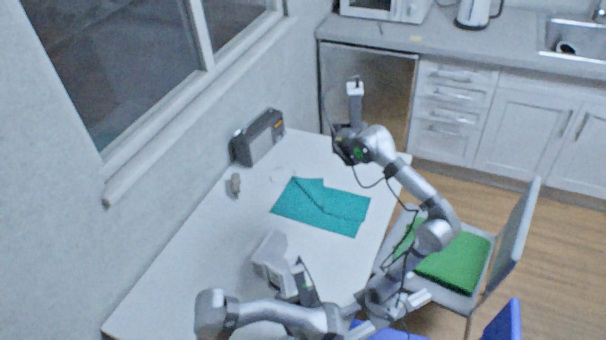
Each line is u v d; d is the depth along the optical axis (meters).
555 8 2.194
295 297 0.982
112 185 1.139
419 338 1.398
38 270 0.976
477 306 1.403
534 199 1.326
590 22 2.083
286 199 1.556
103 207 1.126
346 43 2.216
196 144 1.465
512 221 1.417
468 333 1.525
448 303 1.485
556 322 1.860
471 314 1.448
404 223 1.768
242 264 1.357
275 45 1.843
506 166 2.320
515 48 1.937
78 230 1.063
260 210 1.527
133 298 1.288
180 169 1.412
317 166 1.682
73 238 1.054
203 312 0.696
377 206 1.503
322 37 2.217
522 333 1.836
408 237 1.704
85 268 1.116
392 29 2.165
